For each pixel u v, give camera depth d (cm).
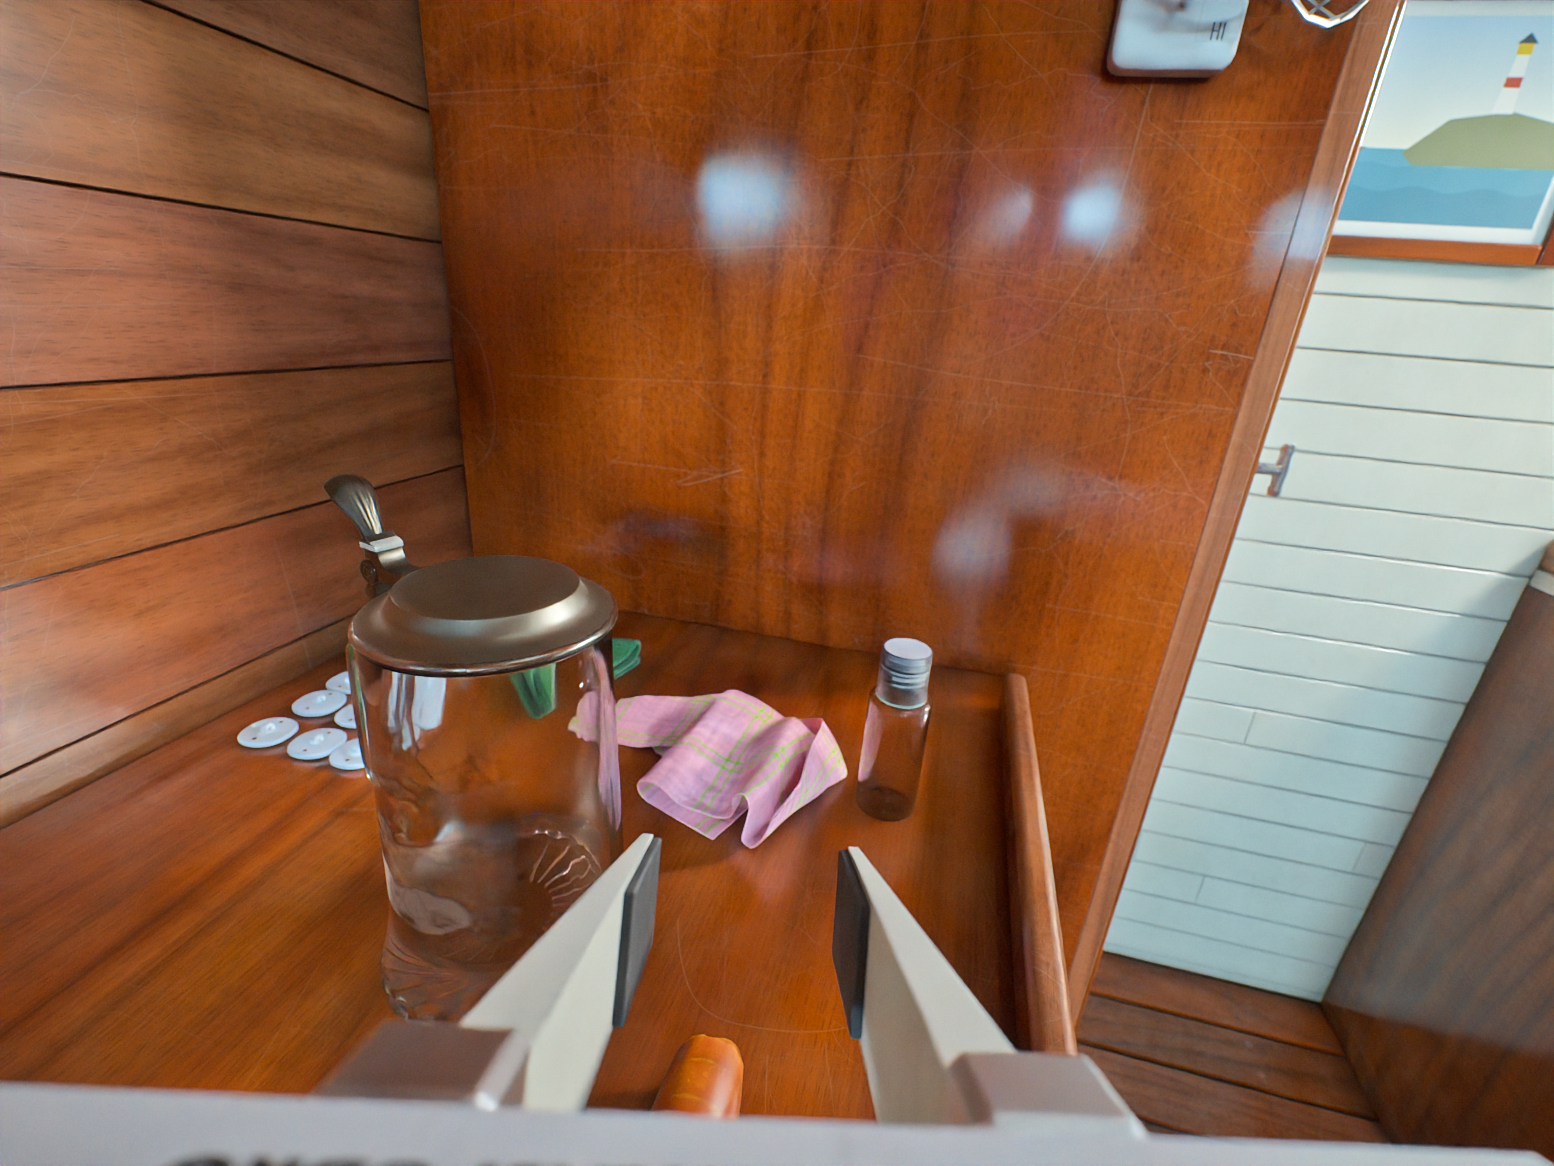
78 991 26.5
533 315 55.4
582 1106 9.9
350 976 27.9
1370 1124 111.8
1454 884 104.8
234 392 41.5
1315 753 116.2
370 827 35.5
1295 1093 115.5
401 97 49.7
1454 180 86.9
